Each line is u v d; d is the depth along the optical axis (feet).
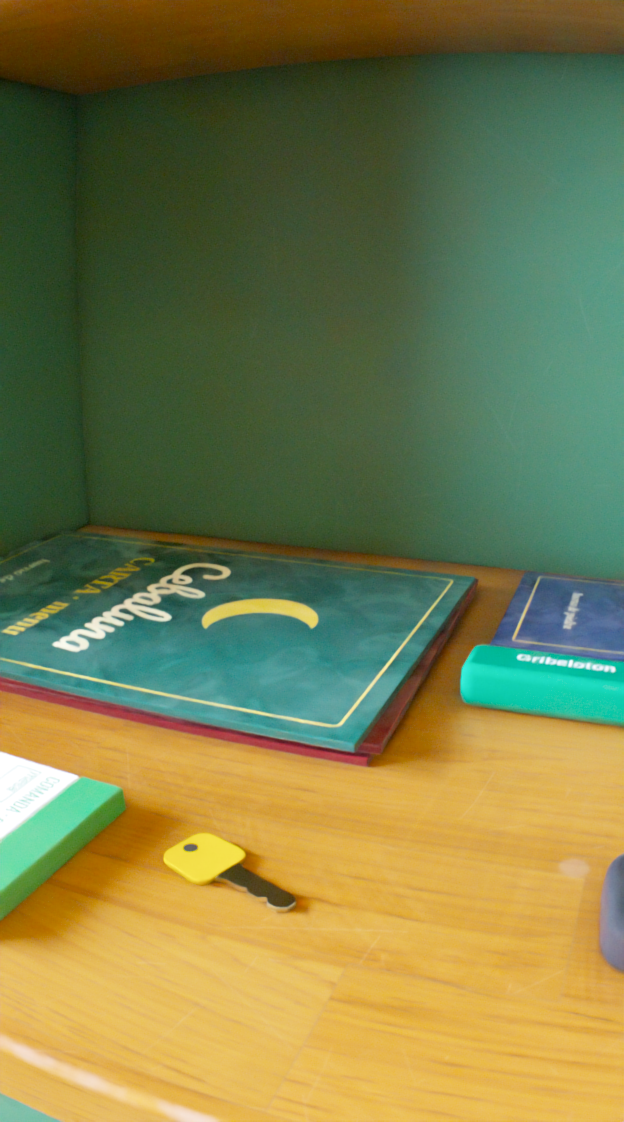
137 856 0.934
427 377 1.827
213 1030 0.689
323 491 1.980
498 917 0.836
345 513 1.977
